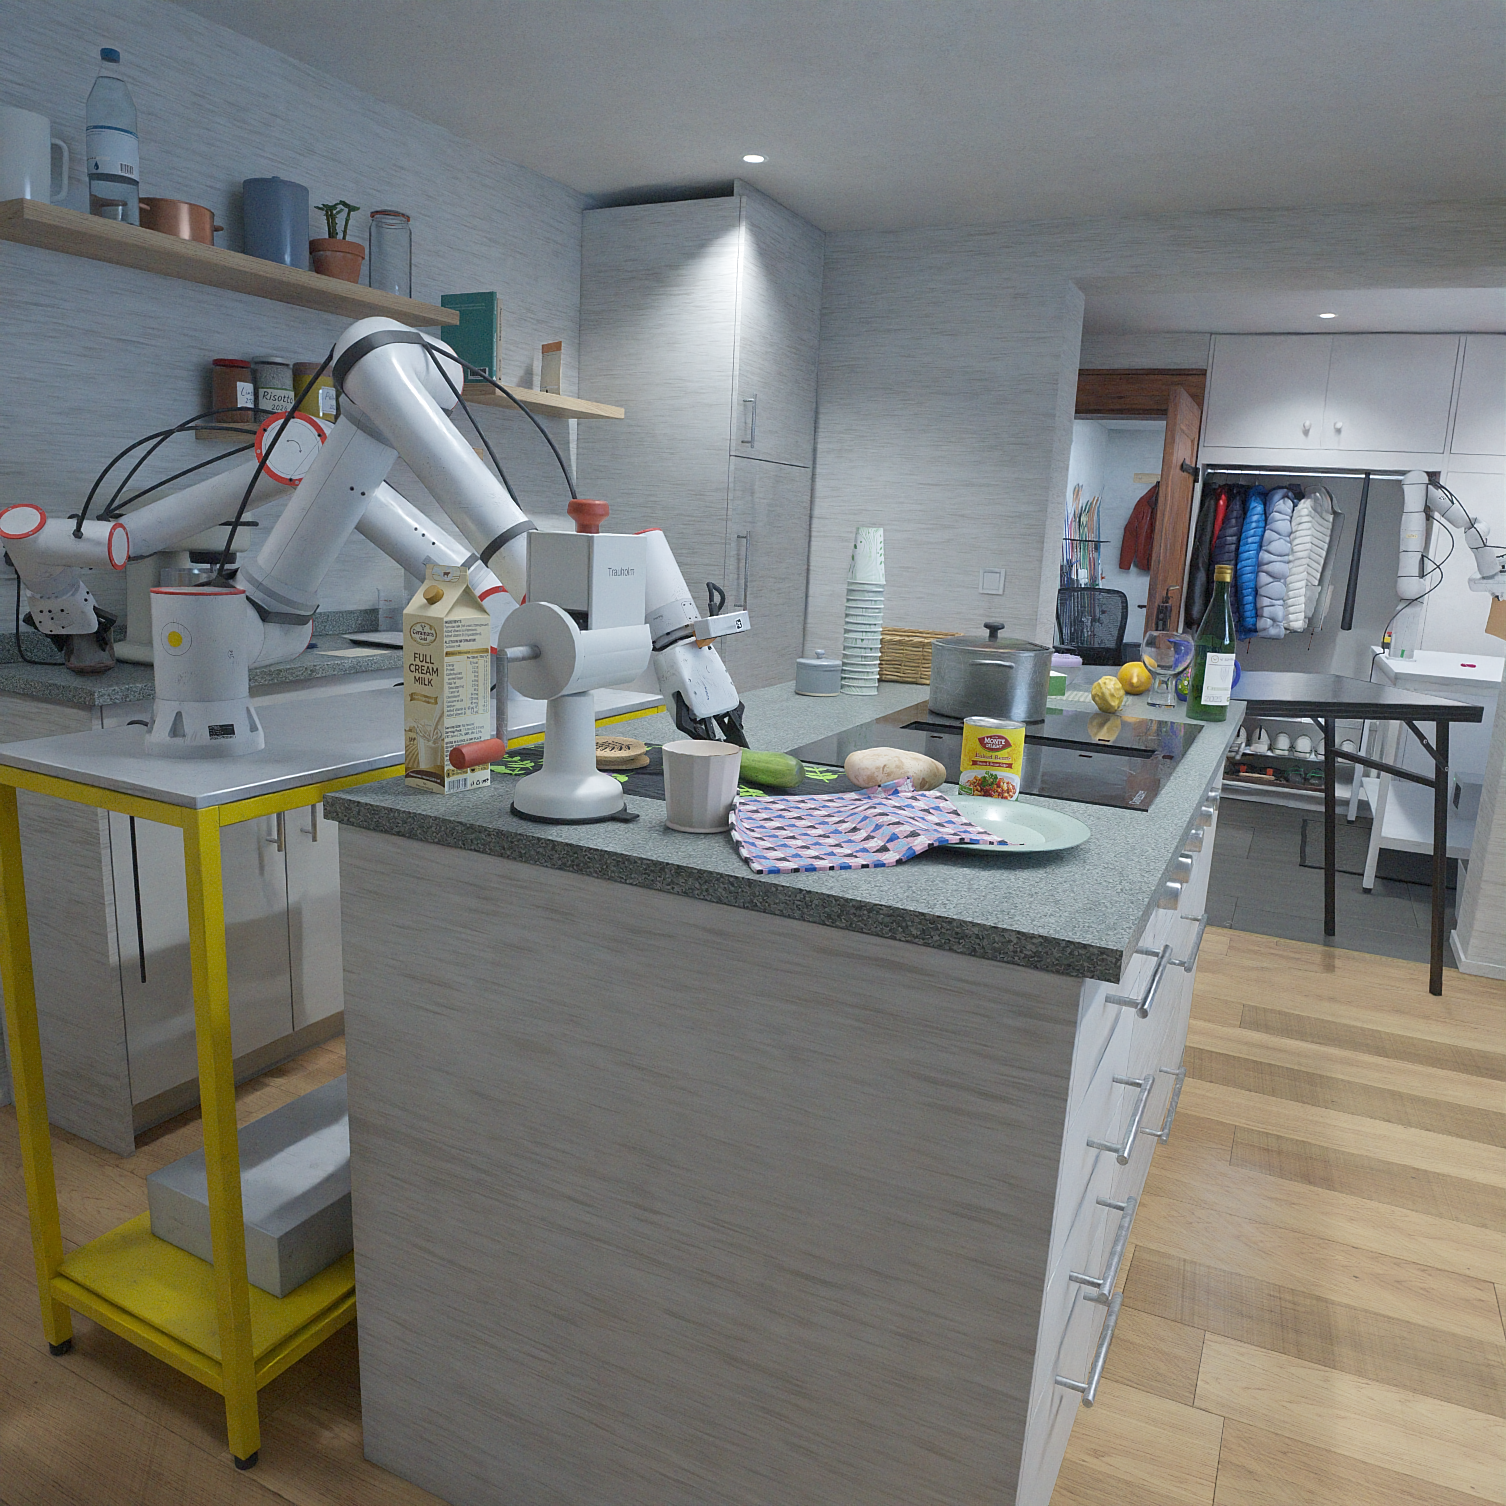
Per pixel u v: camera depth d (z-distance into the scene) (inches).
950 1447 42.88
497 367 123.49
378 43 99.05
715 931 43.74
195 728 57.18
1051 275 146.05
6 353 84.01
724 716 60.00
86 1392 61.99
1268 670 240.60
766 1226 44.96
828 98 108.13
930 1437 43.21
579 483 151.40
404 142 116.50
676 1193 46.68
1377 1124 99.57
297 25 95.55
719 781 47.95
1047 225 145.22
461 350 124.26
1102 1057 46.15
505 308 134.35
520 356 138.04
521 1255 51.21
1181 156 118.40
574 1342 50.67
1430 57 89.85
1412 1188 89.39
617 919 45.71
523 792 49.43
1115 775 63.94
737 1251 45.79
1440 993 129.85
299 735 64.32
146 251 85.46
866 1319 43.61
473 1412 54.48
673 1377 48.43
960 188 134.60
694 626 56.62
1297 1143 95.86
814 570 167.33
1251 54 92.20
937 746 70.04
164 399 96.49
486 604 73.68
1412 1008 125.94
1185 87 100.12
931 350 154.50
